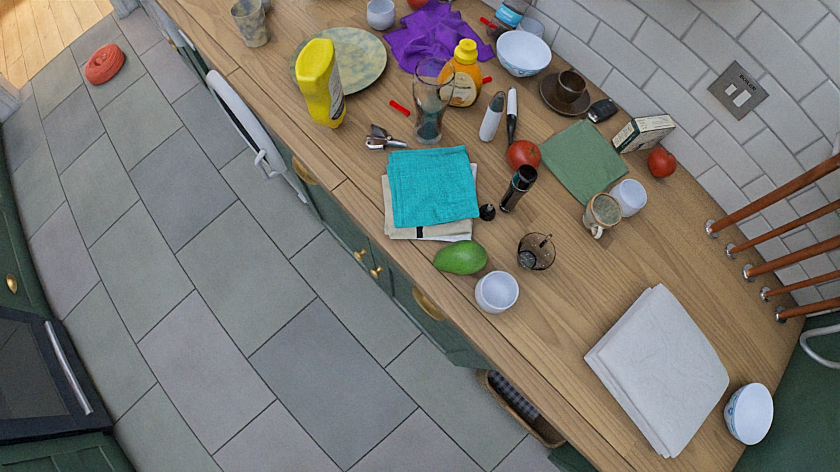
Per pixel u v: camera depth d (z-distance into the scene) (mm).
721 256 679
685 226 694
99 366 1360
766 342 625
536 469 1348
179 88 1819
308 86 538
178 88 1819
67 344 1300
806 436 439
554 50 806
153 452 1273
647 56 632
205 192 1636
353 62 764
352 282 1547
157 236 1560
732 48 479
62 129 1724
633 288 649
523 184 553
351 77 751
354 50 776
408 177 678
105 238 1542
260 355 1436
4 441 705
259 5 721
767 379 600
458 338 842
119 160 1671
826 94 382
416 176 679
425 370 1455
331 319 1497
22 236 1487
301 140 707
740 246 647
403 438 1371
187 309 1471
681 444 503
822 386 479
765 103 488
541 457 1363
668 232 688
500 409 1419
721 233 695
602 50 705
